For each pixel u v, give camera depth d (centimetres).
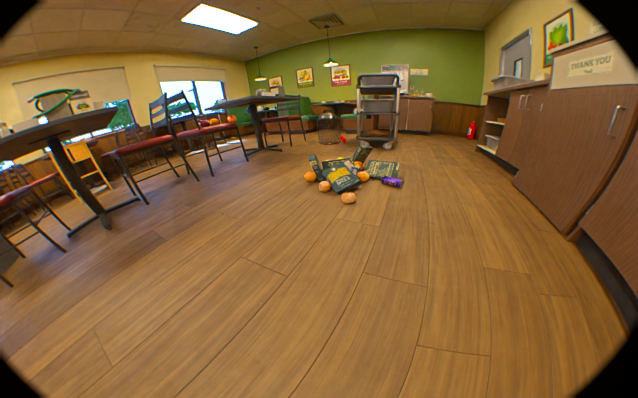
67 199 134.2
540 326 15.7
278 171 128.8
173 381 15.9
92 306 28.2
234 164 161.4
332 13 174.1
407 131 300.8
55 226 72.7
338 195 87.1
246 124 413.7
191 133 116.6
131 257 51.0
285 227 66.3
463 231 53.2
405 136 270.5
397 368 19.6
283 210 77.8
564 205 38.1
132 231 67.3
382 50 254.3
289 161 152.4
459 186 86.5
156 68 220.8
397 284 39.1
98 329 22.1
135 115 234.8
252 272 46.8
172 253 54.2
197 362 21.4
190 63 273.8
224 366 21.5
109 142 211.5
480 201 69.9
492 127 141.4
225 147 280.2
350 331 29.2
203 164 178.4
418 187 89.0
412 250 49.3
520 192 73.0
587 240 25.7
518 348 14.1
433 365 18.2
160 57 214.6
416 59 239.4
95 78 141.0
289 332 29.9
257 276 45.4
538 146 56.2
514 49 93.6
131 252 53.6
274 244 57.8
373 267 45.5
